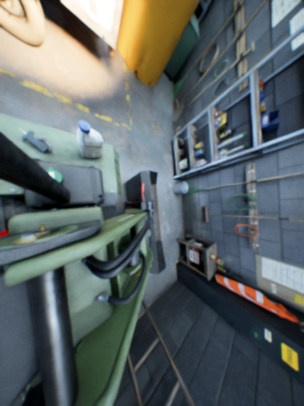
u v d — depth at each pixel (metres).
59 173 0.365
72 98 1.047
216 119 1.445
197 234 2.057
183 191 2.033
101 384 0.183
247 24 1.166
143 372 0.980
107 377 0.190
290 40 0.819
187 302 1.601
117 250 0.353
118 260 0.203
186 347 1.119
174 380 0.922
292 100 0.998
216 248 1.748
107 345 0.234
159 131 1.870
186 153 2.099
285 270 1.128
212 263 1.613
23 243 0.115
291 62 0.964
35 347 0.188
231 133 1.434
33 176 0.185
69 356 0.165
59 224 0.231
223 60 1.432
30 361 0.181
